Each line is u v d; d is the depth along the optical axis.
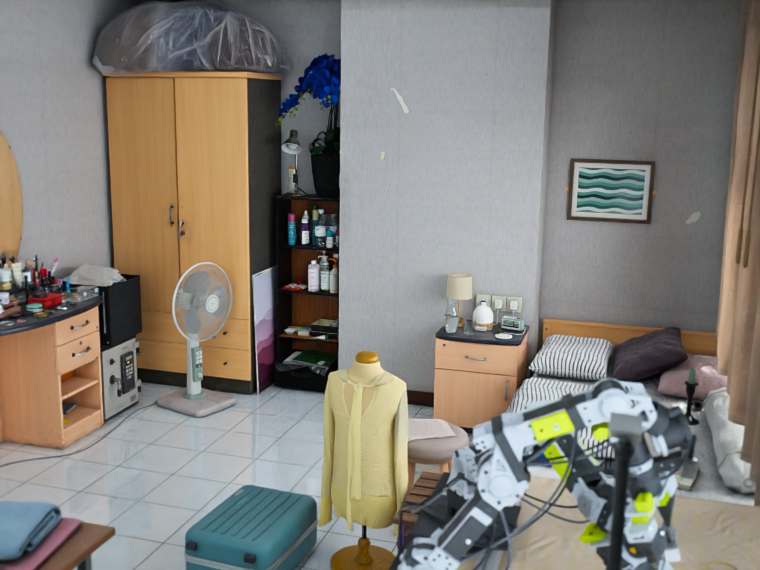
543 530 2.166
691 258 4.945
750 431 2.936
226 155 5.077
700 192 4.864
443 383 4.742
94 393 4.772
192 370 5.100
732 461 3.172
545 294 5.224
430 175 4.954
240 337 5.281
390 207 5.058
